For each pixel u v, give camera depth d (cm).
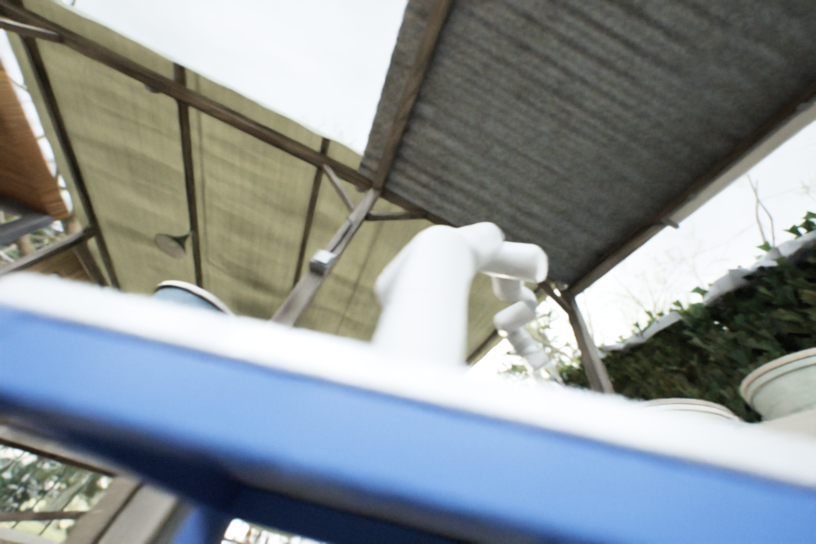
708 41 96.7
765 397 55.5
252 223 202.9
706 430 10.1
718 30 93.9
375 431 9.2
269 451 8.5
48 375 9.6
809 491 9.3
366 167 157.6
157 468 19.1
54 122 176.3
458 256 36.4
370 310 237.7
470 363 262.4
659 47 100.4
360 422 9.4
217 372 10.2
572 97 115.8
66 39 140.1
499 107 124.4
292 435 8.9
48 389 9.2
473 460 8.8
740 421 62.7
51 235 496.5
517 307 90.3
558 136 125.2
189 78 153.5
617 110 113.2
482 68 118.0
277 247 213.2
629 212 134.7
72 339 10.7
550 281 189.4
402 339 25.2
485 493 8.2
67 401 9.0
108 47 150.3
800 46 91.4
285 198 187.7
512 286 76.1
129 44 148.1
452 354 25.7
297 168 174.3
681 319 125.4
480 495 8.1
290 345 11.2
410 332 25.6
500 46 111.6
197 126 168.6
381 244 196.8
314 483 9.2
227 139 169.8
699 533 7.9
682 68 102.5
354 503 25.9
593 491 8.5
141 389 9.5
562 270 162.6
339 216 189.4
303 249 206.0
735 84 100.2
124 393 9.4
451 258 35.3
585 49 106.1
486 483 8.4
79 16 144.0
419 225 184.6
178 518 59.3
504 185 144.2
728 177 107.4
